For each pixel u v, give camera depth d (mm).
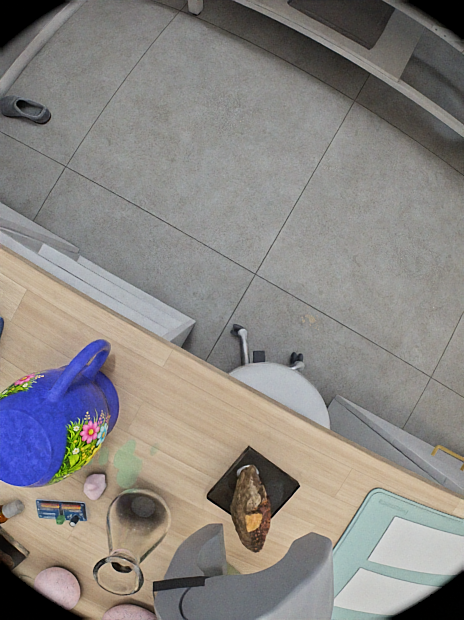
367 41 1008
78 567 325
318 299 1237
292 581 149
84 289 598
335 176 1240
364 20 1010
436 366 1270
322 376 1239
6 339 320
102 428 264
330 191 1238
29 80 1159
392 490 348
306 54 1231
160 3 1191
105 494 327
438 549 349
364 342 1249
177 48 1197
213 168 1209
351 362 1246
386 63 1036
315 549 182
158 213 1197
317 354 1238
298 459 341
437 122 1269
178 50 1198
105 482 327
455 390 1277
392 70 1037
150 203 1195
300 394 724
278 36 1223
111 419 310
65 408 228
